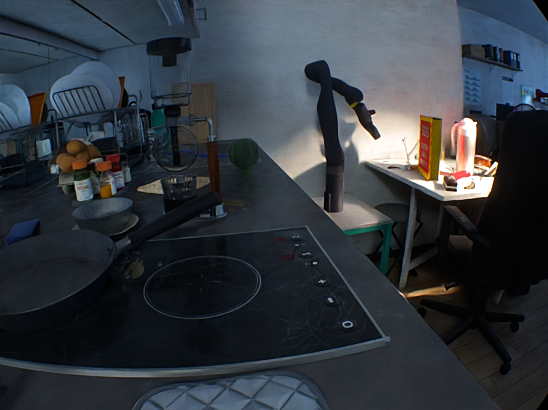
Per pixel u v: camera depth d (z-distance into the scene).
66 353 0.254
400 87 1.890
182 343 0.283
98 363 0.247
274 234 0.522
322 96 1.441
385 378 0.232
